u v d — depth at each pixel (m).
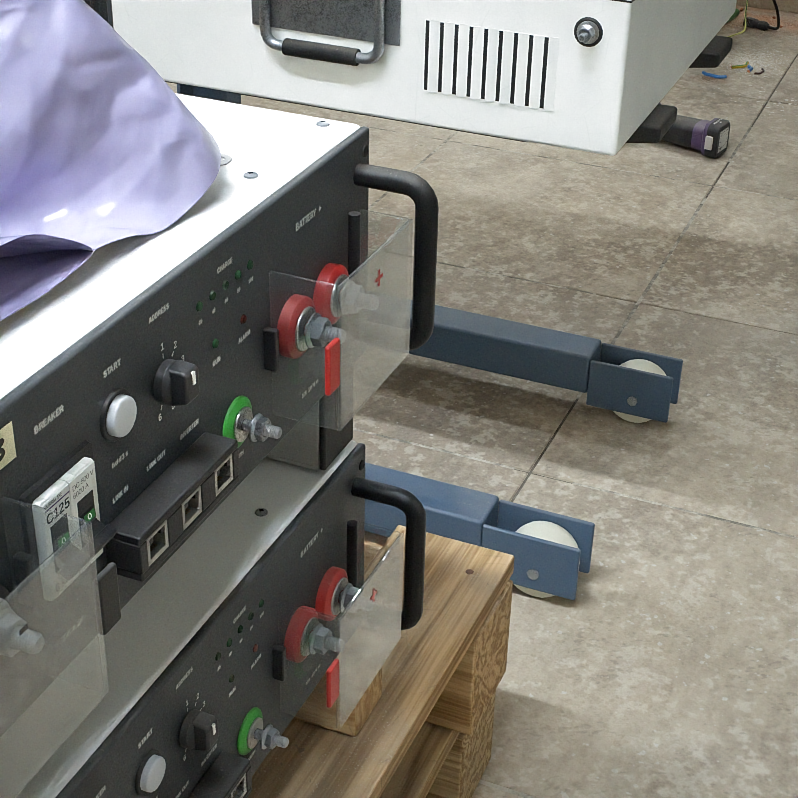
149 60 1.237
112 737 0.643
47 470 0.542
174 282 0.600
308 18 1.157
